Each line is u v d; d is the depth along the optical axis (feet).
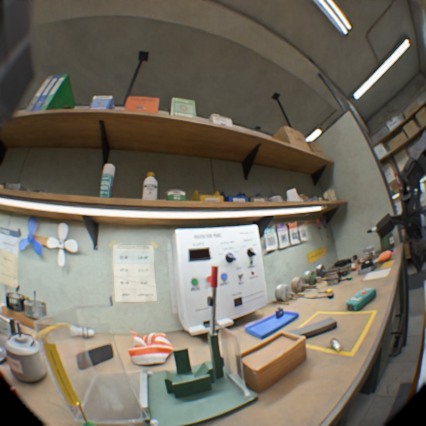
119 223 2.030
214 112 6.816
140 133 2.240
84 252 1.659
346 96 5.931
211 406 0.451
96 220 1.797
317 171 4.321
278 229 3.040
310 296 2.054
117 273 1.768
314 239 3.524
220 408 0.431
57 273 1.334
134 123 2.041
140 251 2.027
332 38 3.522
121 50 3.581
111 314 1.495
